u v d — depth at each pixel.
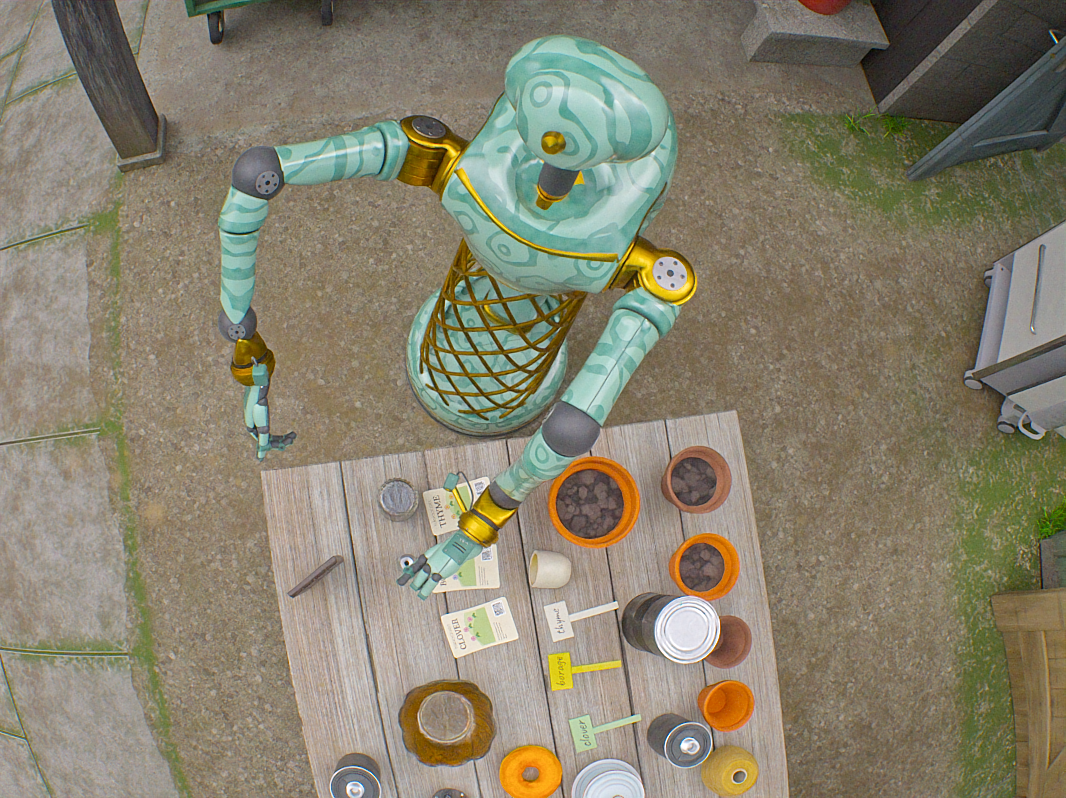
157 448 2.083
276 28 2.356
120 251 2.156
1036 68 1.756
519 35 2.470
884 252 2.531
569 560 1.421
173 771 1.915
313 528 1.365
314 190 2.279
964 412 2.477
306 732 1.297
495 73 2.431
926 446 2.431
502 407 1.943
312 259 2.242
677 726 1.276
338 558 1.251
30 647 1.900
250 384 1.156
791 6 2.384
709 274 2.414
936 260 2.564
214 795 1.924
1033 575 2.426
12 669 1.867
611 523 1.348
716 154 2.495
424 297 2.271
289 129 2.300
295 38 2.358
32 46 2.216
